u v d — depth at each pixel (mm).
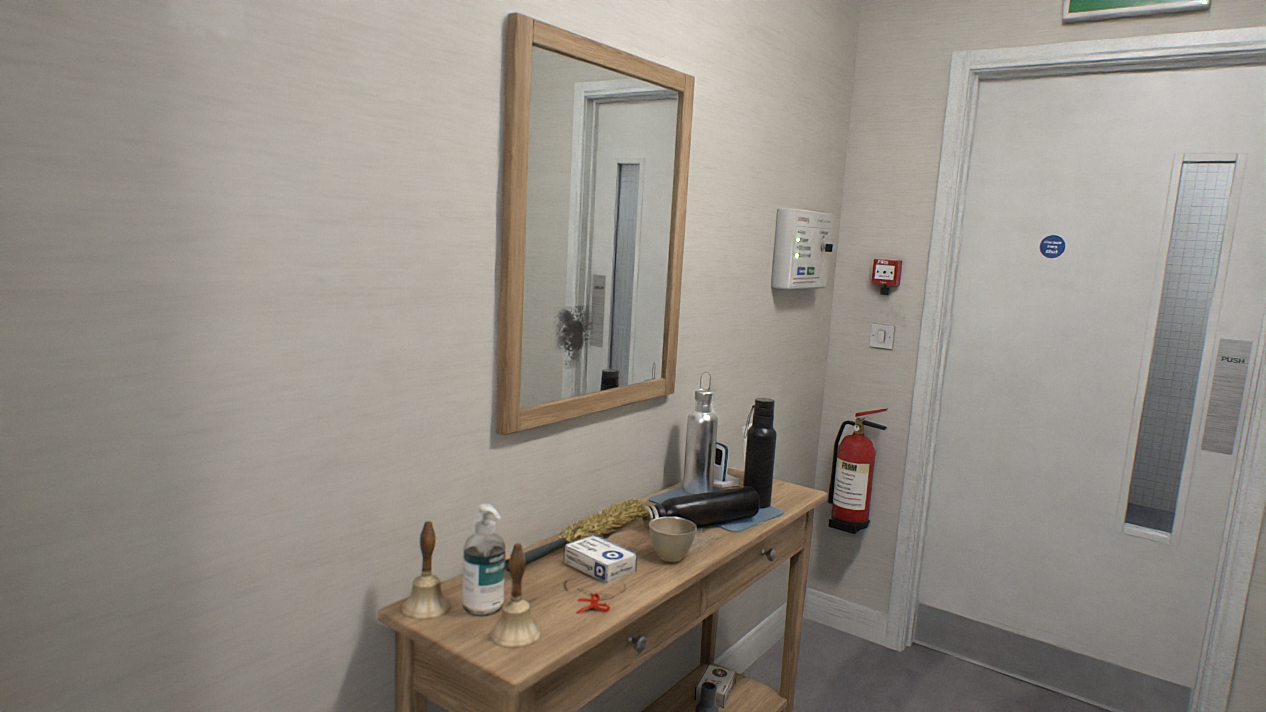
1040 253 2544
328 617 1300
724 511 1808
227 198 1073
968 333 2699
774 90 2308
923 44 2626
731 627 2580
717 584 1714
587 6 1605
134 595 1046
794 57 2383
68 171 921
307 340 1200
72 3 901
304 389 1207
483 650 1245
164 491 1059
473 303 1464
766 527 1841
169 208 1015
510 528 1634
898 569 2831
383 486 1354
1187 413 4532
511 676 1178
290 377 1185
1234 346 2269
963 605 2797
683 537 1584
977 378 2696
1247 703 2271
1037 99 2508
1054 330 2542
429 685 1348
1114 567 2505
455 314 1432
